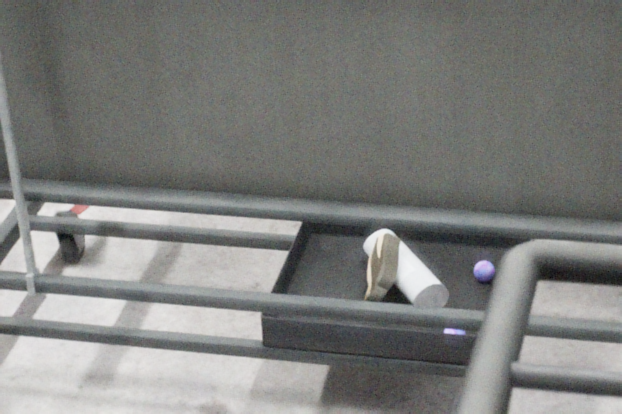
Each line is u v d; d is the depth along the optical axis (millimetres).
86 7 2408
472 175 2408
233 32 2375
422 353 2625
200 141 2484
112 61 2446
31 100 2514
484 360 971
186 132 2481
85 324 2776
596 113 2311
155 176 2535
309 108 2412
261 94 2418
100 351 2960
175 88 2445
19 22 2447
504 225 2394
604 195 2376
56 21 2432
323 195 2484
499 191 2412
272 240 2991
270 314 2721
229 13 2360
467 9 2274
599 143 2335
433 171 2419
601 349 2892
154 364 2917
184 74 2429
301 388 2834
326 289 2826
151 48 2419
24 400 2841
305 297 2518
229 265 3196
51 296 3128
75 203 2542
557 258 1120
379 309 2480
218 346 2710
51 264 3230
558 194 2392
